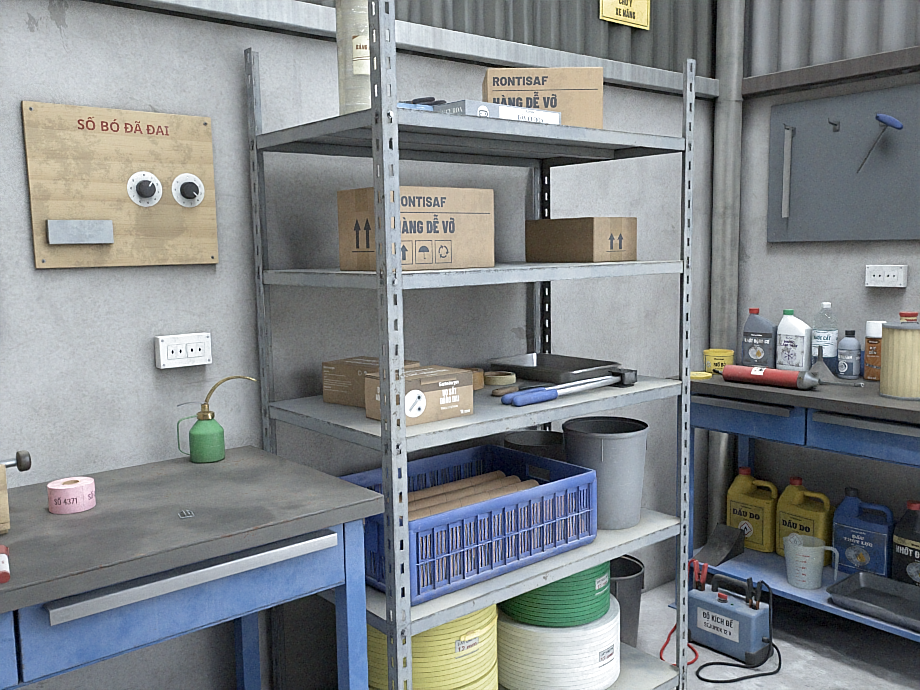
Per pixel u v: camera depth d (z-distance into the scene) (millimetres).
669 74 3013
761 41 3184
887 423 2442
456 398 1894
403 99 2354
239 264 2082
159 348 1940
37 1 1757
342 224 1912
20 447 1801
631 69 2881
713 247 3292
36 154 1764
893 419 2426
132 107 1892
